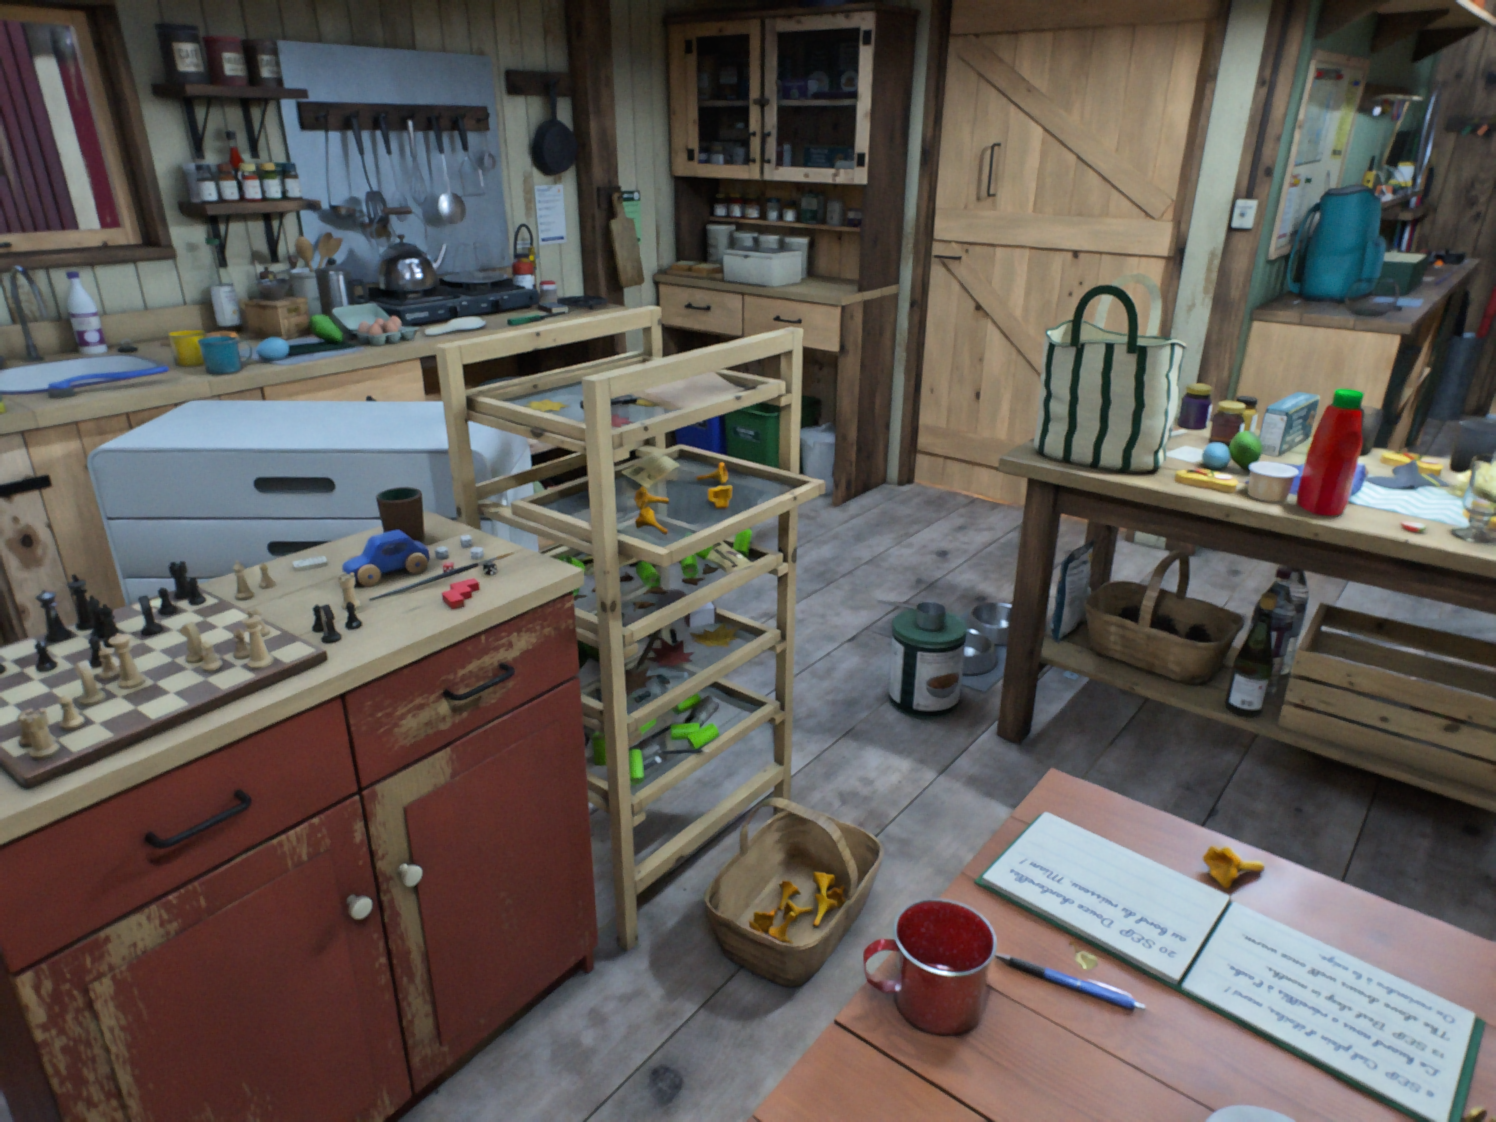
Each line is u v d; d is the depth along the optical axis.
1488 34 5.072
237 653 1.269
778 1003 1.847
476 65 3.494
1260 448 2.197
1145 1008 0.933
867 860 2.086
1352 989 0.948
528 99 3.711
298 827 1.295
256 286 2.906
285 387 2.653
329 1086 1.444
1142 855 1.126
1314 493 1.989
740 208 4.478
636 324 2.055
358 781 1.355
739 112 4.387
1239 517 2.052
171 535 2.122
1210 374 3.525
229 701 1.204
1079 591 2.636
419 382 2.965
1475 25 4.397
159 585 2.168
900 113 3.856
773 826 2.127
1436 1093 0.850
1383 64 4.147
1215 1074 0.871
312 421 2.228
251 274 3.092
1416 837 2.296
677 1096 1.673
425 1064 1.591
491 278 3.376
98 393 2.348
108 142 2.793
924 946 0.965
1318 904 1.060
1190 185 3.377
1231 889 1.078
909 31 3.764
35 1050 1.129
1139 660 2.511
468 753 1.492
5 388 2.537
